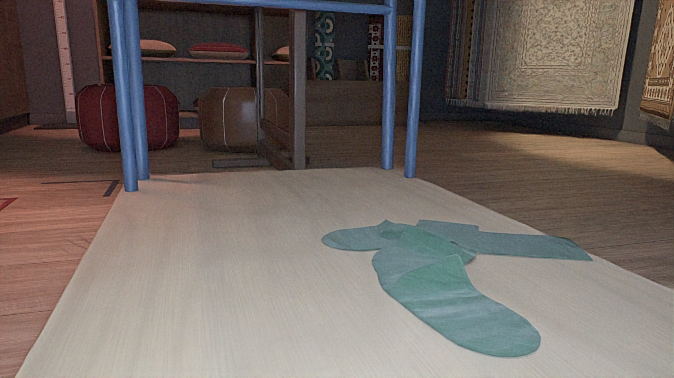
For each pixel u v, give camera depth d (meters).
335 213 0.679
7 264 0.893
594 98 2.931
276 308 0.398
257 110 1.864
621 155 2.404
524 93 3.131
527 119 3.781
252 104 2.128
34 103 3.188
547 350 0.344
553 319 0.390
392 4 0.949
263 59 1.731
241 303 0.405
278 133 1.471
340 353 0.335
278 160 1.496
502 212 1.318
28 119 3.192
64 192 1.433
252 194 0.777
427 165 2.010
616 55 2.827
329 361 0.325
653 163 2.183
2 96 2.684
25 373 0.306
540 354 0.339
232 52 3.095
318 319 0.381
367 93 3.559
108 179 1.619
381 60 3.614
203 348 0.338
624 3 2.757
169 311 0.389
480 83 3.314
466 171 1.897
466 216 0.678
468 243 0.553
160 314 0.384
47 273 0.858
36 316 0.707
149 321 0.373
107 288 0.428
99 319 0.374
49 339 0.345
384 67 0.978
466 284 0.441
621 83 2.956
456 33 3.587
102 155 2.081
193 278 0.453
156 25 3.292
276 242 0.555
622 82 2.949
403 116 3.695
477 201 1.432
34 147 2.258
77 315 0.380
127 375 0.306
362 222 0.639
